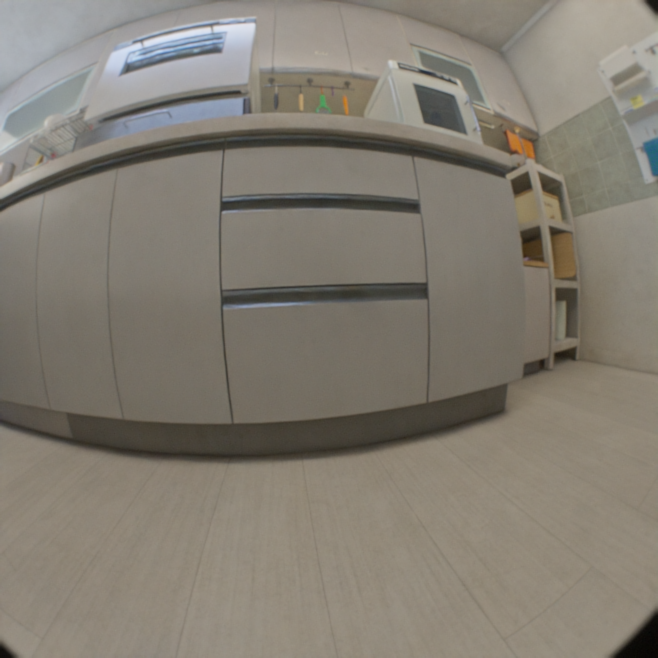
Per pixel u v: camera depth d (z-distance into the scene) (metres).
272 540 0.333
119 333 0.503
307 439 0.631
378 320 0.575
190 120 0.509
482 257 0.608
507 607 0.130
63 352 0.480
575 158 0.867
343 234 0.559
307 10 0.855
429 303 0.590
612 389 0.577
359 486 0.477
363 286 0.568
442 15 0.882
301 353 0.556
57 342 0.476
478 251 0.606
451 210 0.592
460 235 0.597
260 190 0.534
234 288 0.535
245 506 0.419
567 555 0.156
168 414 0.523
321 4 0.862
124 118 0.530
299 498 0.449
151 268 0.510
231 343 0.538
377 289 0.589
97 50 0.702
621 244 0.705
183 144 0.505
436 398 0.602
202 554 0.283
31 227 0.448
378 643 0.137
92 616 0.102
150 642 0.104
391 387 0.584
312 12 0.860
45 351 0.470
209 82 0.514
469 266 0.602
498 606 0.138
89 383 0.493
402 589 0.216
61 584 0.122
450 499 0.386
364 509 0.403
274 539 0.335
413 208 0.594
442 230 0.590
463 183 0.596
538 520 0.253
